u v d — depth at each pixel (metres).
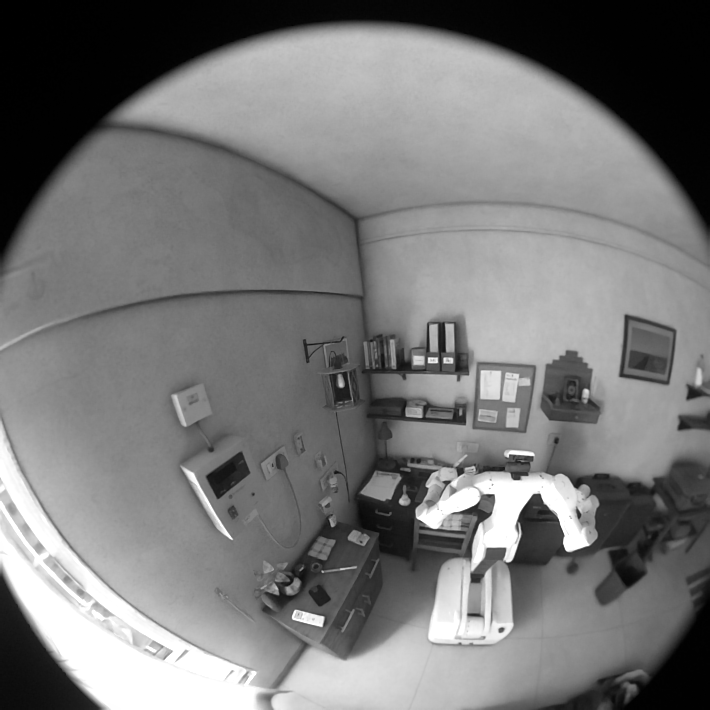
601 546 1.114
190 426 0.584
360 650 1.059
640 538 0.981
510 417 1.489
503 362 1.379
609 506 0.999
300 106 0.266
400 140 0.491
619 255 0.645
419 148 0.537
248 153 0.446
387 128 0.418
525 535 1.301
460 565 1.303
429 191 0.926
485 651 0.871
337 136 0.457
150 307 0.414
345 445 1.545
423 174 0.750
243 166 0.481
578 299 0.961
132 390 0.406
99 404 0.320
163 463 0.498
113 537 0.317
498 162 0.524
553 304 1.066
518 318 1.218
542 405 1.319
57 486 0.194
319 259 1.051
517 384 1.380
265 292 0.802
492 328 1.324
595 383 1.098
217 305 0.620
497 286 1.194
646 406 0.890
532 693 0.426
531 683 0.502
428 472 1.789
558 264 0.934
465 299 1.322
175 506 0.522
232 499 0.628
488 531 0.928
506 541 0.905
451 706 0.556
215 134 0.276
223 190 0.465
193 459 0.571
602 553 1.138
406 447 1.977
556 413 1.146
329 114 0.327
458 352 1.490
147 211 0.281
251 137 0.360
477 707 0.494
